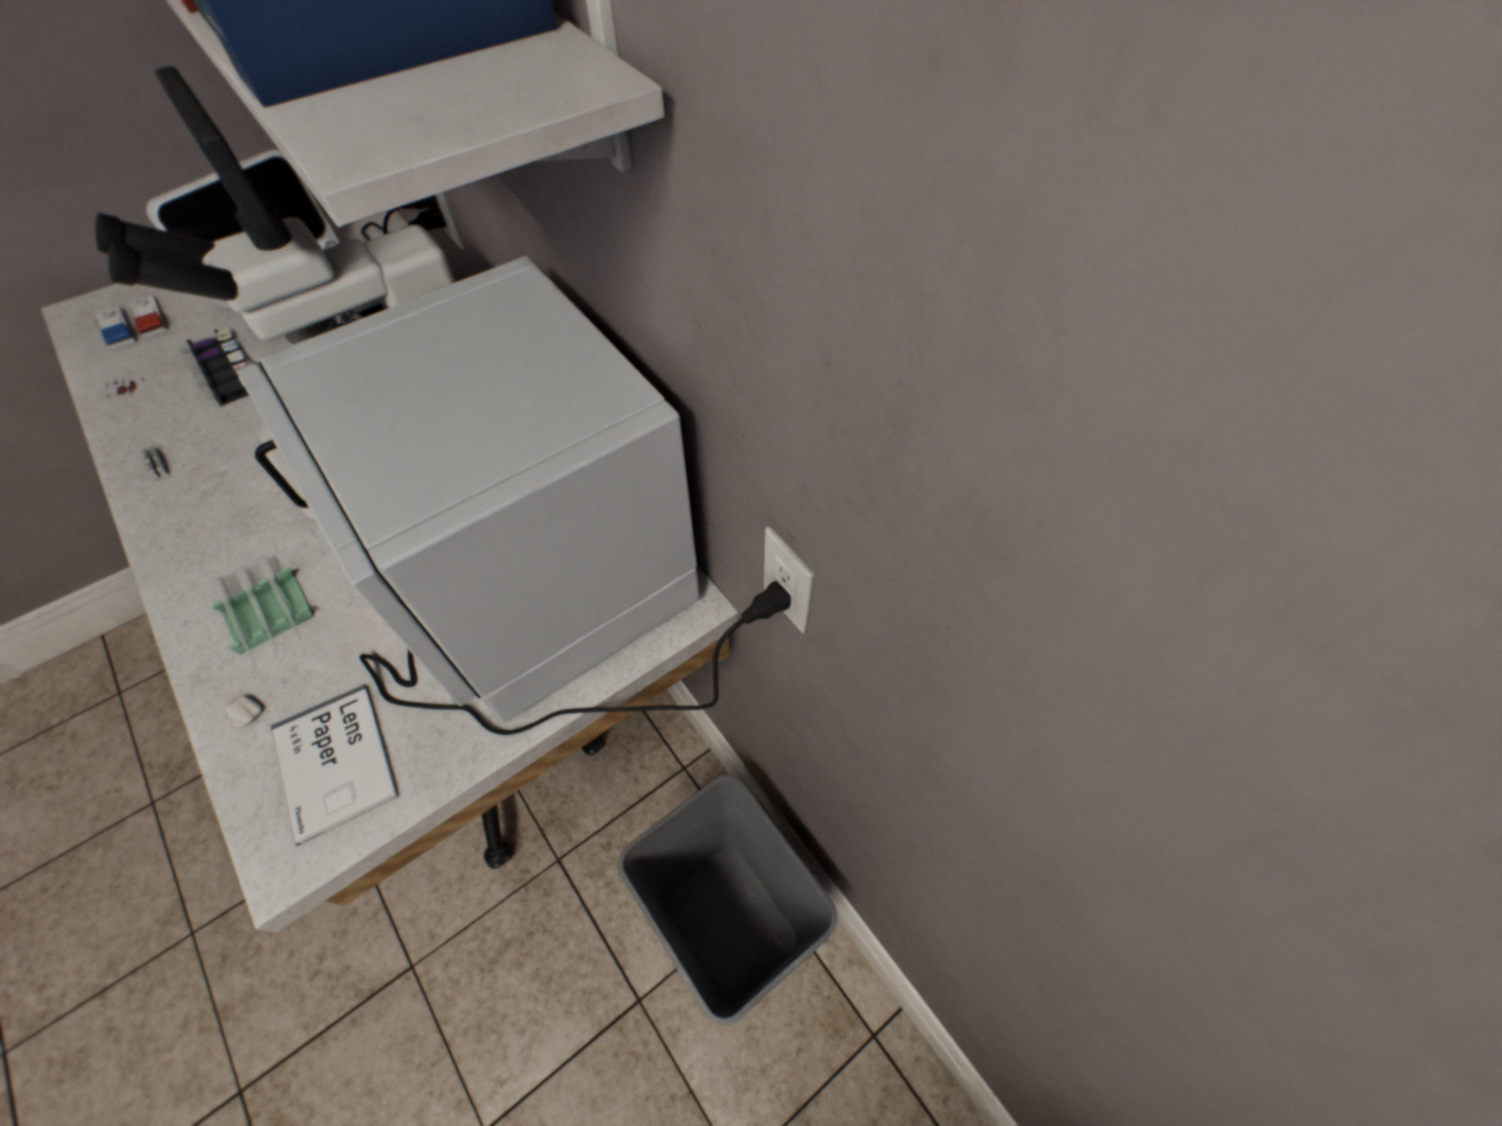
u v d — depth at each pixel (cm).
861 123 34.3
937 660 55.7
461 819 83.3
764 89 38.5
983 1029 100.3
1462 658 24.8
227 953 135.8
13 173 112.1
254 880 73.6
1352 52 19.3
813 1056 129.0
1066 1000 70.1
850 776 89.8
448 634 65.3
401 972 134.8
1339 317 22.6
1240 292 24.6
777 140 39.8
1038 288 31.0
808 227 41.5
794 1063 128.3
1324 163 20.9
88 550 157.9
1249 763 35.2
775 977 105.1
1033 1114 102.0
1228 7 20.9
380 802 77.5
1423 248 20.1
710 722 148.7
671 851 128.3
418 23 43.3
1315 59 19.9
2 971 133.3
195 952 135.8
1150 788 42.5
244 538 96.9
